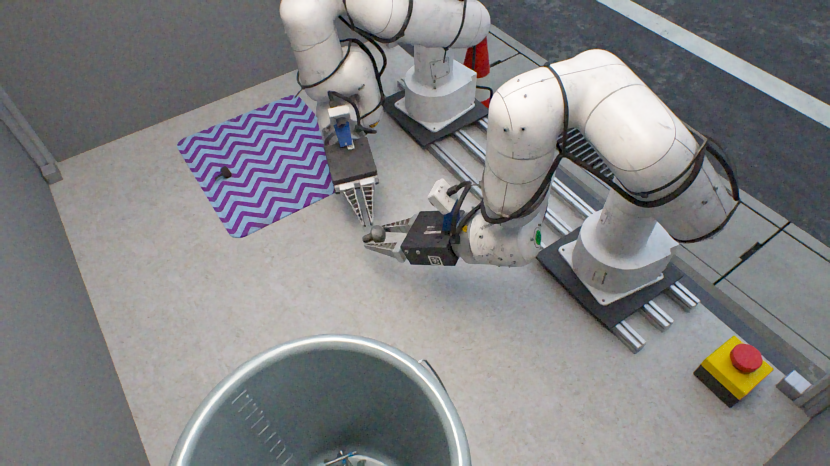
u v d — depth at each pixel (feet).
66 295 2.709
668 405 2.702
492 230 2.465
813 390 2.560
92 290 3.171
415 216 2.913
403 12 2.689
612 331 2.946
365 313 3.049
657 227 2.968
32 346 1.952
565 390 2.758
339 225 3.440
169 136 3.979
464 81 3.783
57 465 1.653
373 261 3.266
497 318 3.016
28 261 2.415
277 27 4.117
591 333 2.951
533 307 3.055
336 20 4.370
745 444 2.582
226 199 3.575
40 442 1.625
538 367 2.836
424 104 3.753
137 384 2.813
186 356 2.905
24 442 1.533
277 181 3.668
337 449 2.569
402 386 1.985
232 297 3.126
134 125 3.973
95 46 3.483
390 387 2.056
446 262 2.671
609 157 1.826
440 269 3.223
